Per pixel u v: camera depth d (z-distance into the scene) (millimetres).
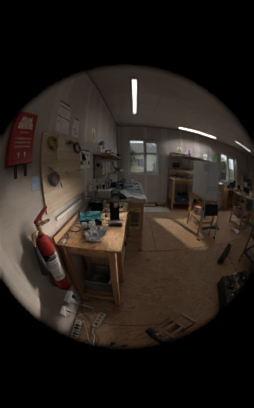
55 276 551
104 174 2115
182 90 963
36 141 471
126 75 786
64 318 548
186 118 2164
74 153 960
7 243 308
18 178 397
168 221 2859
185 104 1446
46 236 529
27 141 360
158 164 3881
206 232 2243
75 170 1022
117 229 919
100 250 687
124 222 1029
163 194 4083
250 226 2056
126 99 1610
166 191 4044
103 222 1029
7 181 320
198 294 942
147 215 3227
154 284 1239
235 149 3147
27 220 480
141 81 943
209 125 2091
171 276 1328
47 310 412
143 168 4008
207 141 3311
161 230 2478
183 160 3663
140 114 2396
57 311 515
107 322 739
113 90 1243
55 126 606
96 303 973
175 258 1652
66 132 775
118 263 1187
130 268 1530
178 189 3990
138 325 707
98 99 1325
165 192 4057
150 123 3061
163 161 3741
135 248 1955
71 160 924
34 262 485
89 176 1443
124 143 3639
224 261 1321
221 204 3674
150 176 3927
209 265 1356
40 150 531
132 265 1585
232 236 1899
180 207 3773
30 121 318
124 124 3262
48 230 673
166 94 1250
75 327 561
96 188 1453
